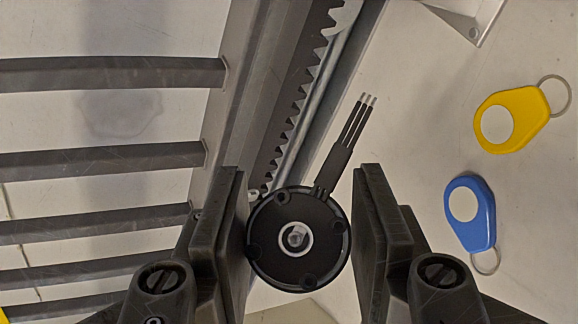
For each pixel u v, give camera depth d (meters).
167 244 0.762
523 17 0.164
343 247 0.100
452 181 0.204
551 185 0.161
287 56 0.220
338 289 0.318
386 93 0.254
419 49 0.226
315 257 0.097
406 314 0.071
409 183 0.243
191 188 0.348
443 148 0.217
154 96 0.506
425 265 0.074
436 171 0.223
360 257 0.098
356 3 0.246
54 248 0.632
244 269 0.102
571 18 0.143
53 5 0.362
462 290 0.064
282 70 0.227
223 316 0.081
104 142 0.523
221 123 0.269
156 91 0.502
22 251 0.602
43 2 0.354
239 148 0.284
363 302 0.093
